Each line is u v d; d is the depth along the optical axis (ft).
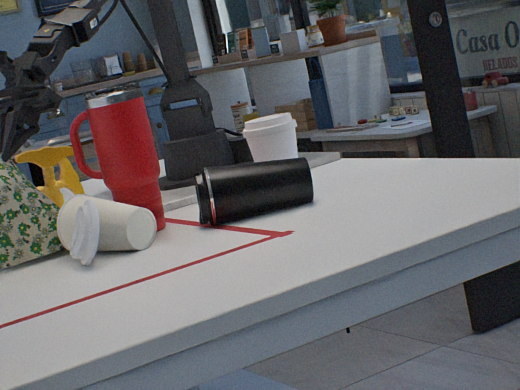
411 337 10.811
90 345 3.585
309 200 5.350
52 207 5.500
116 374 3.450
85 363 3.399
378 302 3.975
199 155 6.708
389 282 3.997
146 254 4.978
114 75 21.936
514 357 9.615
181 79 6.796
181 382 3.597
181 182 6.654
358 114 16.381
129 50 22.682
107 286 4.462
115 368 3.448
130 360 3.472
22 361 3.573
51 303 4.373
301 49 17.084
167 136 21.400
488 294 10.448
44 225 5.421
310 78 19.224
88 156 12.098
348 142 15.137
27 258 5.347
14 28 21.498
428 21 10.035
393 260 3.963
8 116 5.564
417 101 16.139
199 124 6.790
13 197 5.386
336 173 6.163
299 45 17.051
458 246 4.108
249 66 17.948
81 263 5.114
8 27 21.440
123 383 3.497
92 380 3.412
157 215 5.510
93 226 4.884
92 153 12.114
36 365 3.486
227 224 5.293
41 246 5.385
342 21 16.530
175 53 6.765
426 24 10.025
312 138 15.568
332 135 15.129
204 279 4.194
